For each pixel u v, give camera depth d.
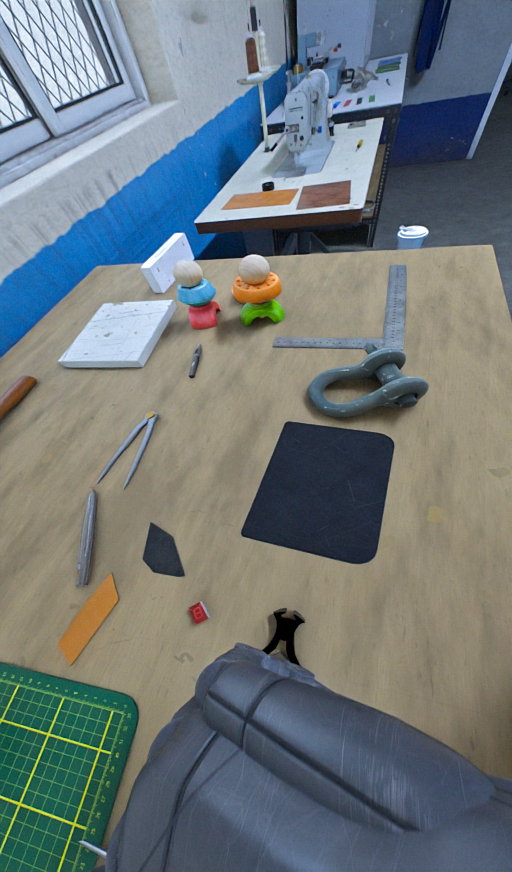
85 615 0.298
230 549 0.314
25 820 0.223
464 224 2.090
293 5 1.866
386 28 2.135
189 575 0.306
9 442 0.454
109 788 0.226
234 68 1.332
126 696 0.256
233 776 0.062
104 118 0.896
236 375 0.462
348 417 0.386
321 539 0.305
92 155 0.757
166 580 0.307
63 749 0.243
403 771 0.055
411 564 0.281
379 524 0.304
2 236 0.602
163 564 0.315
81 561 0.318
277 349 0.481
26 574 0.333
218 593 0.292
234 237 1.643
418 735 0.062
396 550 0.290
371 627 0.259
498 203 2.183
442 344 0.433
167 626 0.283
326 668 0.248
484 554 0.277
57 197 0.692
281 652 0.252
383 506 0.314
